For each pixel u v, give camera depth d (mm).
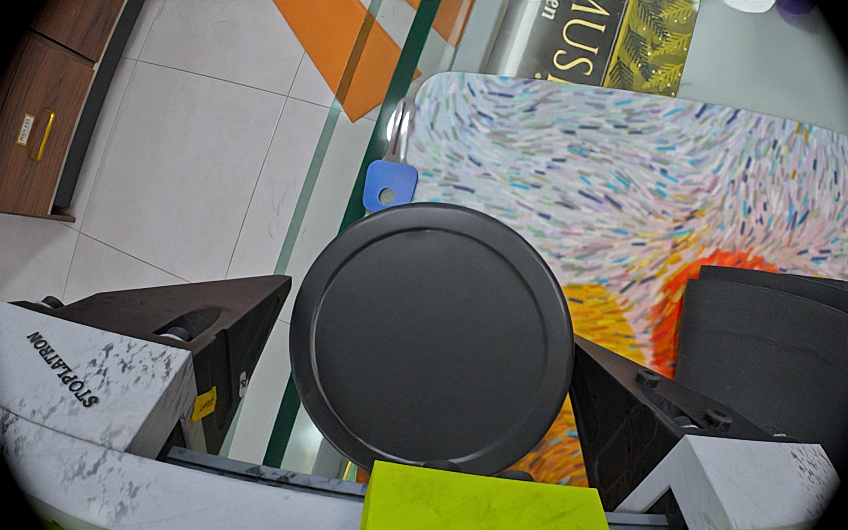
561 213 162
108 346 61
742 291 129
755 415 129
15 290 1262
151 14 1207
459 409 115
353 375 120
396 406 117
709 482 66
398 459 117
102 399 53
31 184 1015
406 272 118
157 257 1167
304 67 1117
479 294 115
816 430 122
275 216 1114
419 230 118
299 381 121
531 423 111
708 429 82
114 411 52
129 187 1191
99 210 1207
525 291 113
